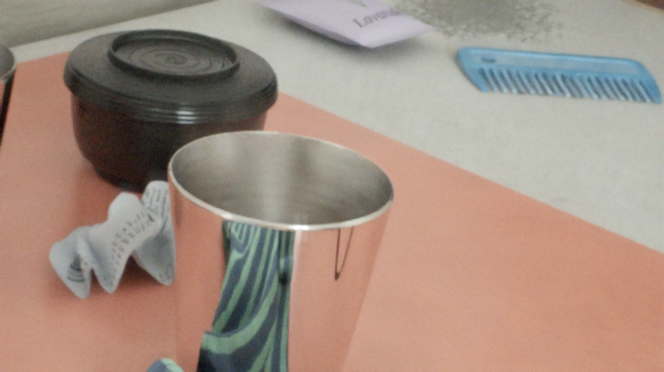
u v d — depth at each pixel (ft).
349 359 2.327
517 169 3.067
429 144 3.127
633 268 2.725
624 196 3.013
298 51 3.525
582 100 3.467
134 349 2.277
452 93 3.405
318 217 2.222
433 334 2.427
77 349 2.257
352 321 2.096
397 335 2.410
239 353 2.045
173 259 2.081
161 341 2.306
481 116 3.302
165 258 2.499
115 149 2.683
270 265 1.972
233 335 2.034
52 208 2.655
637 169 3.144
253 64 2.814
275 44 3.548
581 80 3.561
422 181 2.950
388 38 3.547
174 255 2.071
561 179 3.049
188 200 1.987
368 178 2.161
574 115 3.376
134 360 2.249
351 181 2.185
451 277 2.608
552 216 2.880
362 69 3.471
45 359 2.222
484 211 2.863
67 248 2.489
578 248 2.771
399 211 2.817
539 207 2.910
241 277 1.987
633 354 2.448
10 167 2.781
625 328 2.523
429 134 3.174
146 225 2.434
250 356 2.044
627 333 2.508
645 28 4.007
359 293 2.073
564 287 2.627
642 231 2.877
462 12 3.930
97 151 2.711
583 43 3.833
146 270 2.445
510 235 2.784
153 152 2.666
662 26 4.041
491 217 2.843
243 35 3.576
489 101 3.388
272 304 2.002
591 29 3.942
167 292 2.442
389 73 3.469
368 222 1.997
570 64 3.626
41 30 3.458
